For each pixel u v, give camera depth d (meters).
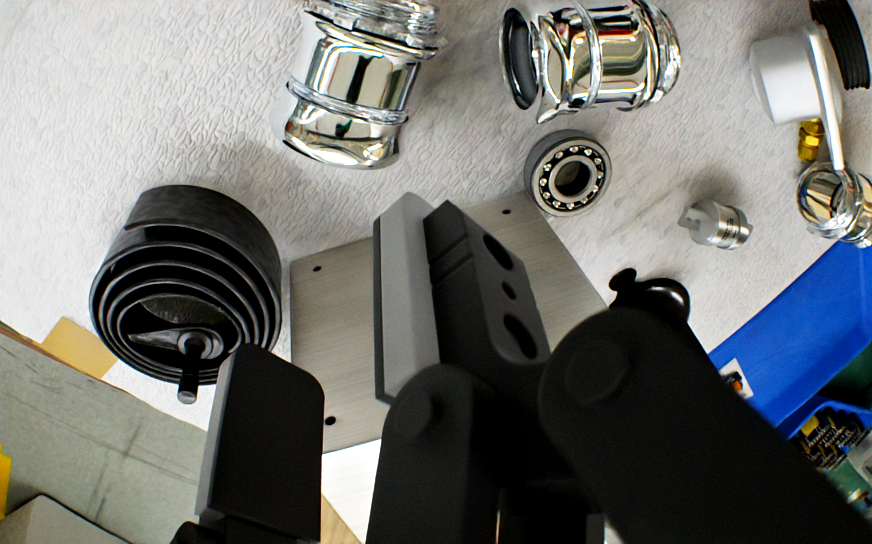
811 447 0.642
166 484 1.573
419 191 0.283
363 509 0.212
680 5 0.247
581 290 0.224
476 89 0.257
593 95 0.215
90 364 0.300
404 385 0.056
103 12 0.193
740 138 0.303
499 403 0.051
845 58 0.221
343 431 0.193
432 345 0.063
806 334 0.507
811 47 0.203
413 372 0.058
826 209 0.341
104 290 0.233
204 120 0.236
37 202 0.235
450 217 0.078
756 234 0.354
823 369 0.544
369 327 0.235
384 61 0.187
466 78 0.252
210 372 0.276
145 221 0.219
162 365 0.266
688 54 0.264
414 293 0.068
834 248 0.395
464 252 0.071
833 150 0.237
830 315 0.501
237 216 0.252
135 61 0.211
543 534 0.056
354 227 0.287
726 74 0.275
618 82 0.210
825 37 0.219
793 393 0.557
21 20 0.181
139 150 0.236
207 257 0.247
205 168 0.250
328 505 0.611
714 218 0.305
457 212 0.077
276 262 0.272
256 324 0.263
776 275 0.385
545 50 0.195
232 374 0.098
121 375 0.311
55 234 0.248
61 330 0.281
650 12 0.202
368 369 0.215
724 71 0.274
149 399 0.326
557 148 0.267
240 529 0.080
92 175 0.236
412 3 0.180
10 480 1.445
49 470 1.446
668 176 0.309
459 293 0.067
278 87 0.236
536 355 0.066
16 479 1.447
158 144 0.237
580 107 0.219
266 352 0.109
